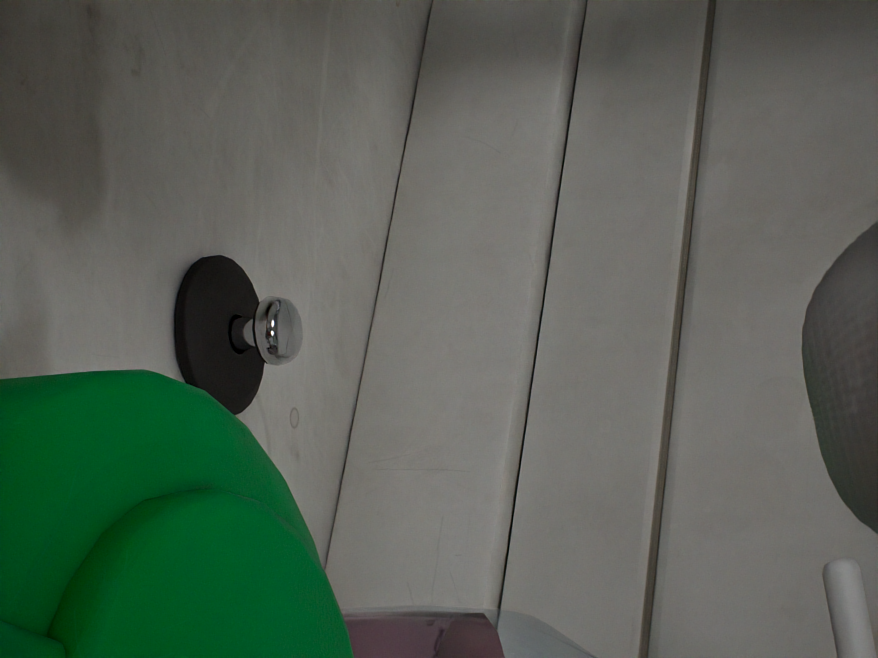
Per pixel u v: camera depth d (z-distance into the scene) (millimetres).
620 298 698
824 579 504
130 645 251
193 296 608
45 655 243
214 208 634
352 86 728
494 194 732
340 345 704
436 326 712
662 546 643
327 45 713
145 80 604
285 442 663
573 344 696
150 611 256
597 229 717
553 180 731
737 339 671
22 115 547
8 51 544
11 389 272
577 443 675
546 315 707
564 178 735
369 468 692
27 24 553
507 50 766
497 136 746
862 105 699
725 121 719
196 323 607
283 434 662
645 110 736
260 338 610
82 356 563
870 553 614
